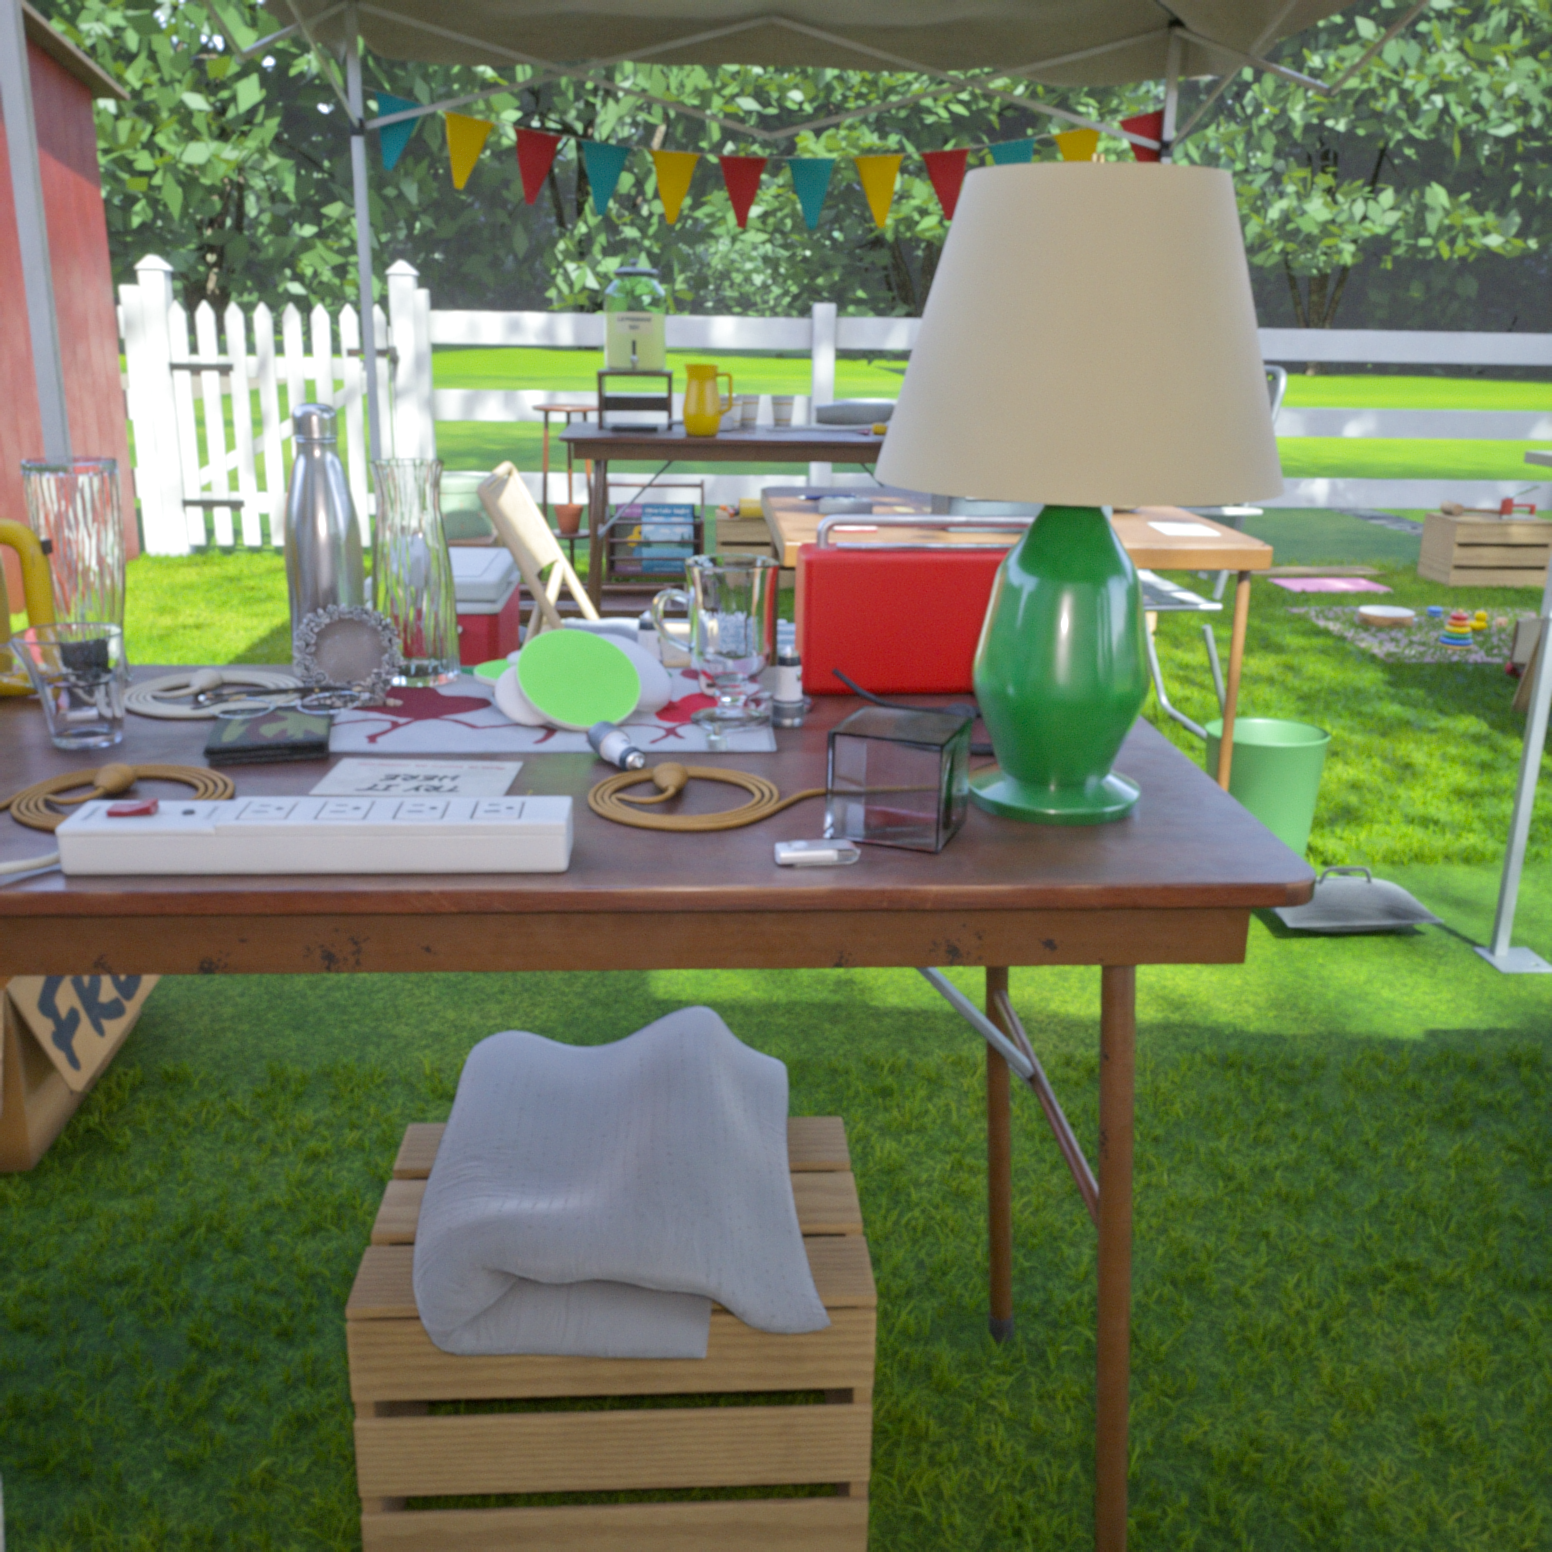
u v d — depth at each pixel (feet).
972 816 3.511
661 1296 3.950
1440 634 18.066
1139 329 2.992
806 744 4.075
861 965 3.209
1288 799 9.841
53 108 18.633
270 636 16.489
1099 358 2.992
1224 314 3.070
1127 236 2.986
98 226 20.063
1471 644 17.192
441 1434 4.182
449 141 14.554
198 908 2.993
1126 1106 3.531
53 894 2.966
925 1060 7.368
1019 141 14.884
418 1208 4.512
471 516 20.187
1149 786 3.764
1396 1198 6.313
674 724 4.237
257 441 21.530
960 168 14.921
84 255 19.594
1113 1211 3.612
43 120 18.342
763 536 19.961
